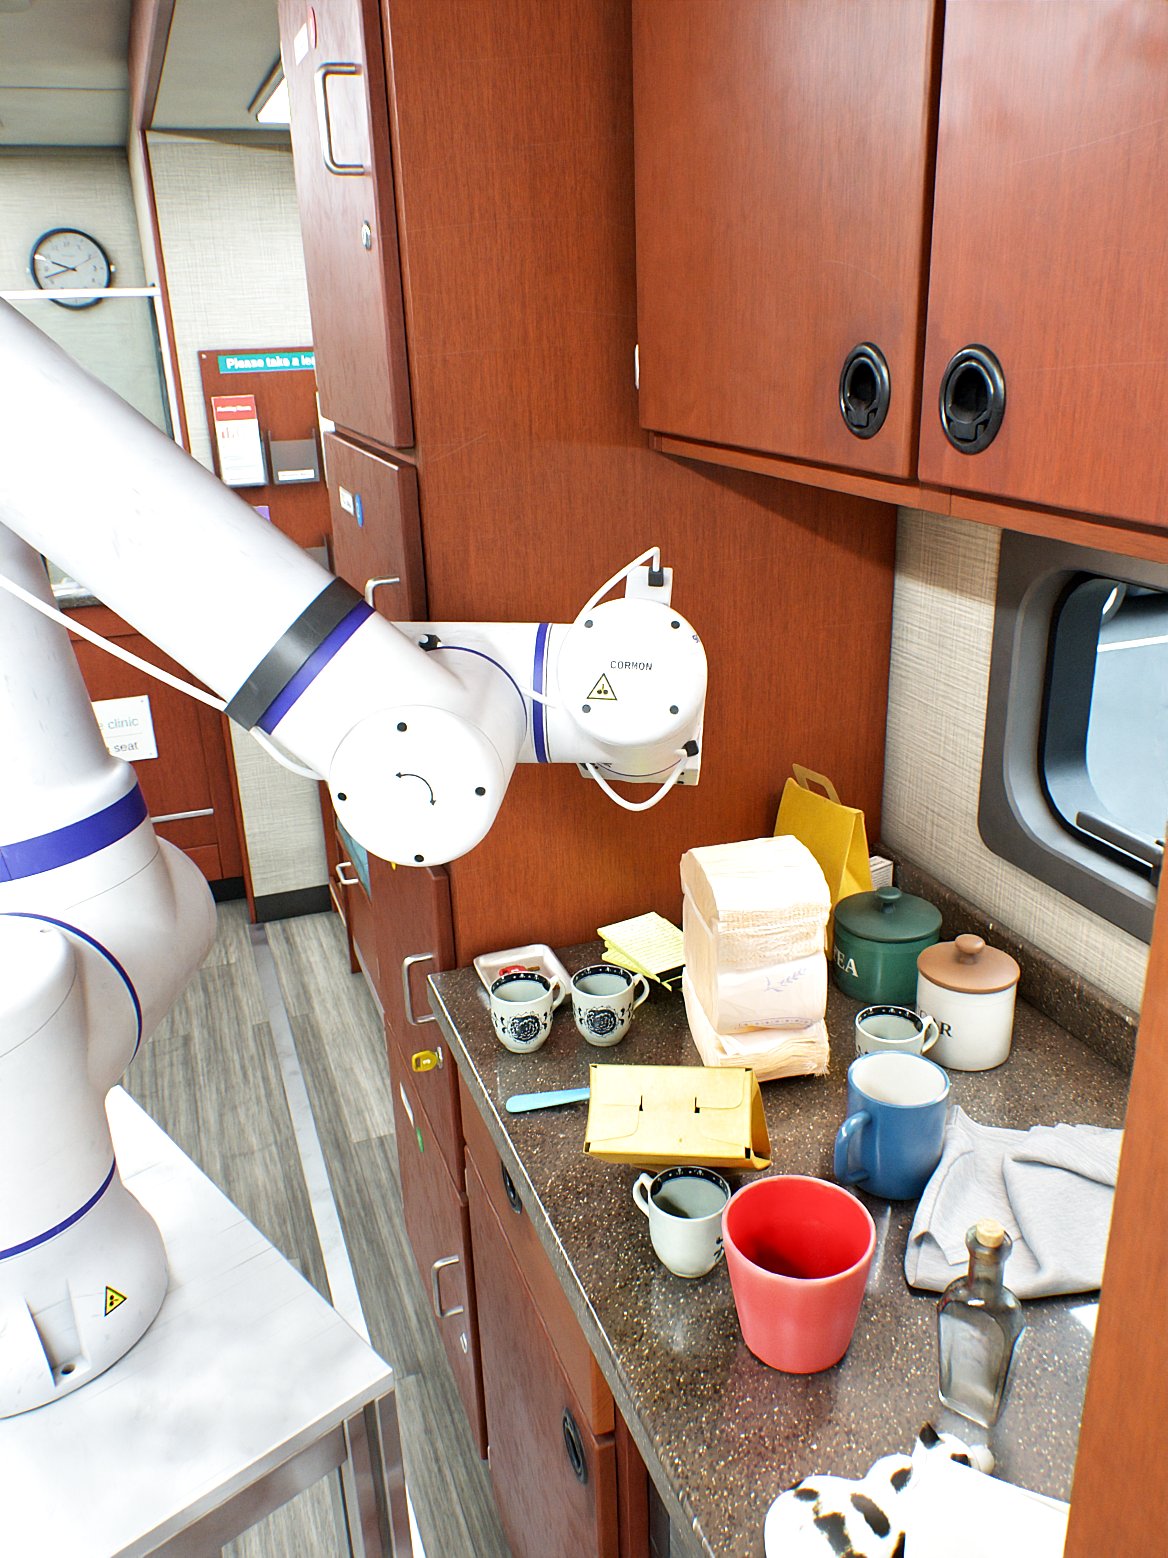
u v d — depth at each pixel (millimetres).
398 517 1272
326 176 1367
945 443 788
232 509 697
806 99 879
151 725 3391
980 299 736
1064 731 1294
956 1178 1014
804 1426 820
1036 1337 884
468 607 1283
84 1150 825
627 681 800
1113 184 628
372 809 707
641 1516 1082
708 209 1044
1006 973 1178
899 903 1340
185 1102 2732
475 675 772
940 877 1457
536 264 1196
